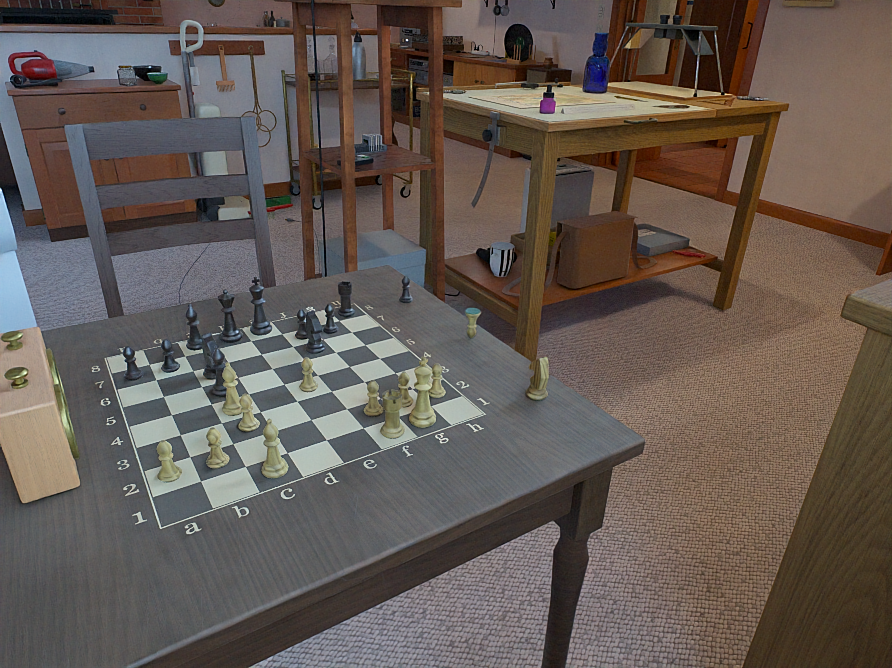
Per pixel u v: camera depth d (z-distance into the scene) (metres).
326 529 0.652
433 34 1.934
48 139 3.249
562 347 2.554
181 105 3.877
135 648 0.527
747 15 5.946
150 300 2.835
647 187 4.947
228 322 0.993
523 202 3.395
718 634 1.390
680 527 1.677
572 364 2.434
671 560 1.575
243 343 1.000
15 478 0.649
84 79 3.562
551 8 5.609
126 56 3.625
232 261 3.287
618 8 5.003
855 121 3.771
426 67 6.577
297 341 1.011
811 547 0.972
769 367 2.458
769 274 3.349
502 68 5.535
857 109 3.747
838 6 3.710
